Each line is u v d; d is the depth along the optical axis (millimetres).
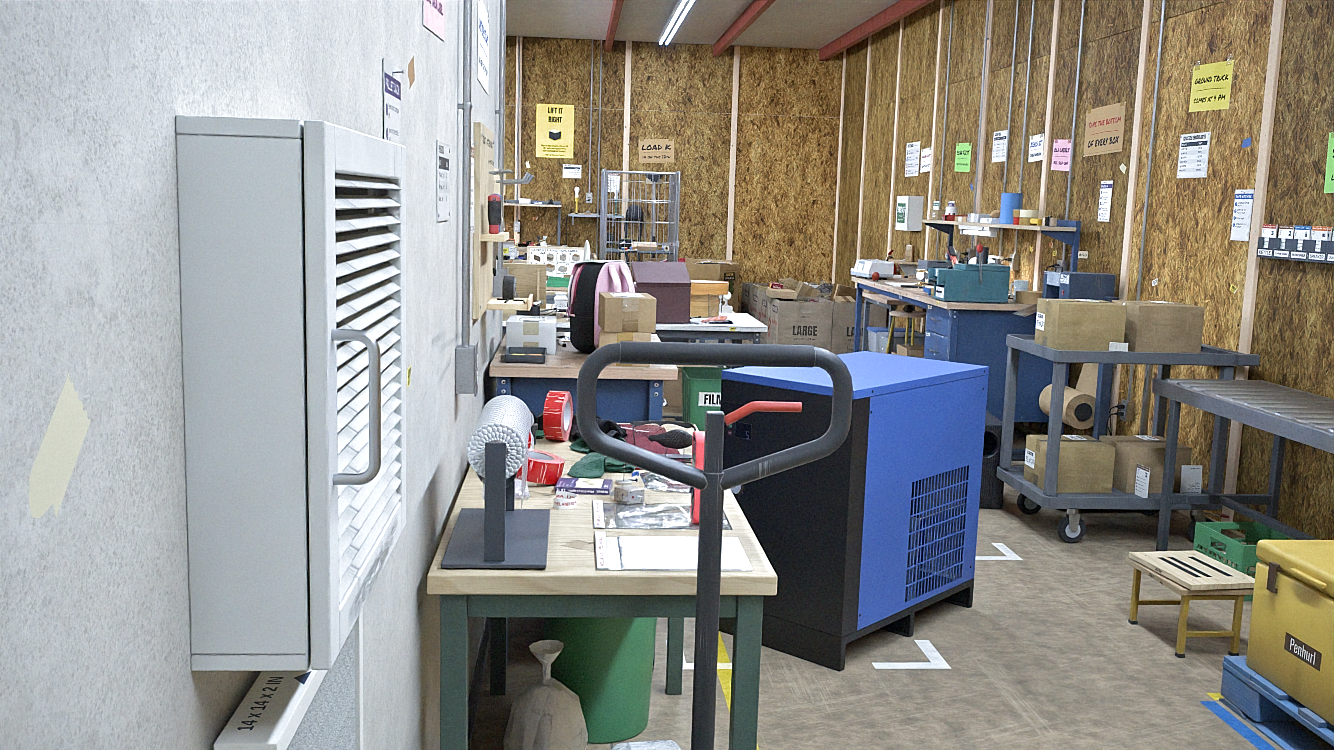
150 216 714
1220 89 5554
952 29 9541
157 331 729
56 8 579
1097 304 5158
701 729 1891
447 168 2347
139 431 702
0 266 528
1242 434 5321
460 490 2575
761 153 13506
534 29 12539
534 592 2013
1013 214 7453
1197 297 5727
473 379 2623
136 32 685
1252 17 5306
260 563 800
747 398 3832
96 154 631
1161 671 3771
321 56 1184
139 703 711
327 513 799
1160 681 3690
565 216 13427
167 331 748
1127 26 6509
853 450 3588
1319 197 4804
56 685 594
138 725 710
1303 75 4925
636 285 6137
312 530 800
